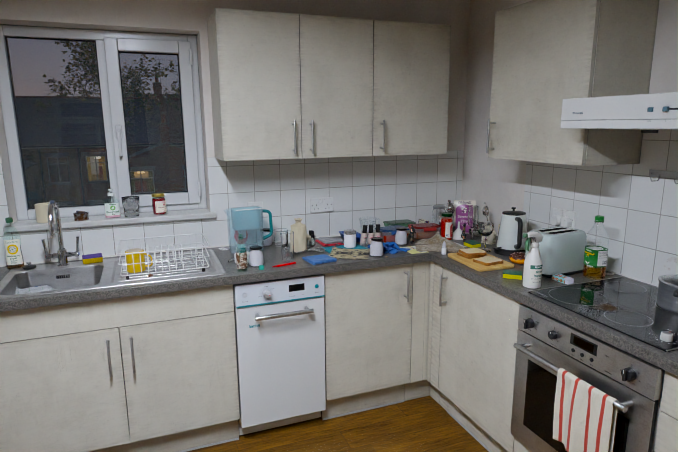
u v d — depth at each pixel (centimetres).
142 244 267.0
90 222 253.1
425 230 295.2
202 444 248.6
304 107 252.7
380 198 313.3
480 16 302.9
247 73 239.6
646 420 153.1
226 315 233.8
